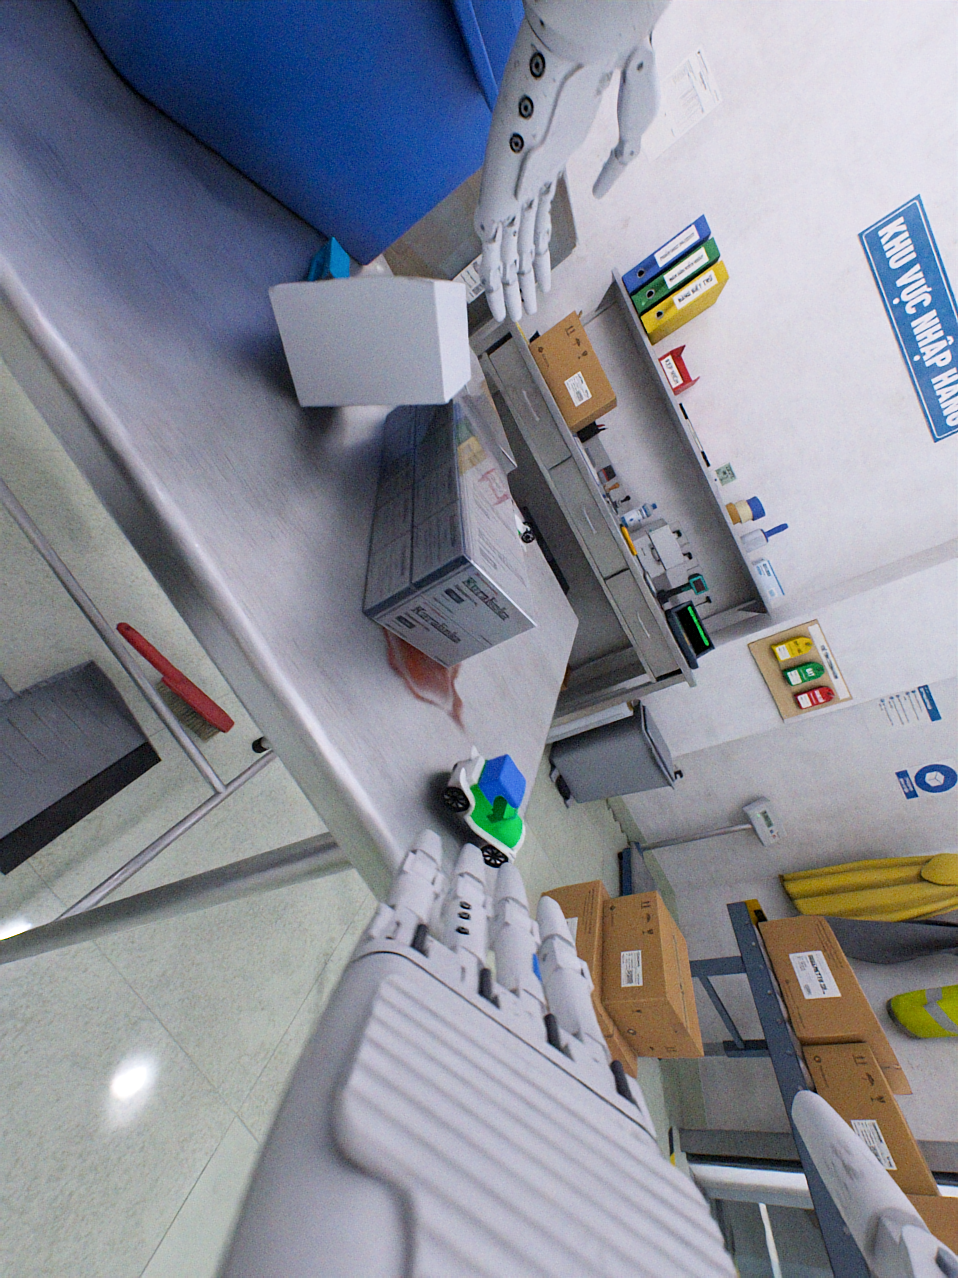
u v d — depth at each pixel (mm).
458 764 261
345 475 310
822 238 1773
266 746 978
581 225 1972
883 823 2430
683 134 1789
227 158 351
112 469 178
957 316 1736
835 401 1920
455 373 308
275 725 198
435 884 142
